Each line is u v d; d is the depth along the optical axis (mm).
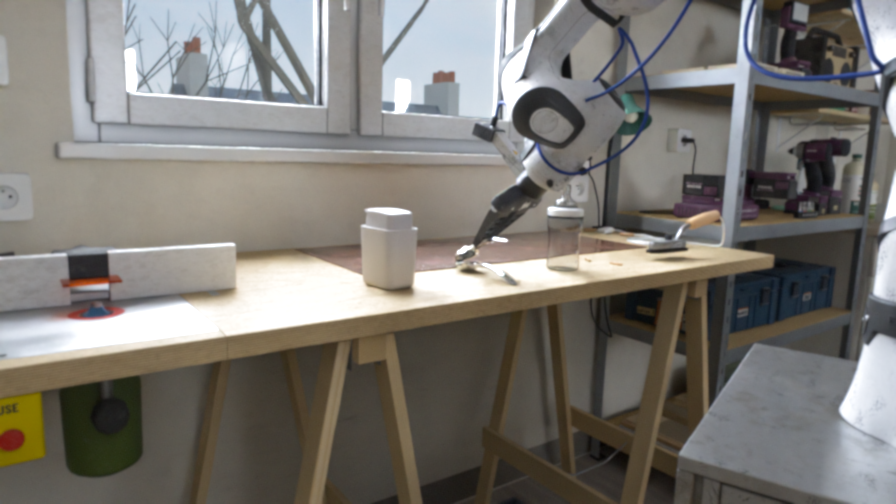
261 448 1407
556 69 959
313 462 864
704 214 1458
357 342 854
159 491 1284
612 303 2093
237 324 772
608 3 830
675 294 1346
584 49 1840
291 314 826
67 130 1098
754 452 592
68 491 1181
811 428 649
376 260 986
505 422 1736
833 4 2209
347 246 1403
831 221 1997
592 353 2067
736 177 1620
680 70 1790
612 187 1953
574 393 2041
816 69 1963
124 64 1190
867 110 2803
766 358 877
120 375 661
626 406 2226
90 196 1134
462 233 1665
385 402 946
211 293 926
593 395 2103
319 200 1405
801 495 528
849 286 2230
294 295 932
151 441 1260
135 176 1173
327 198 1416
